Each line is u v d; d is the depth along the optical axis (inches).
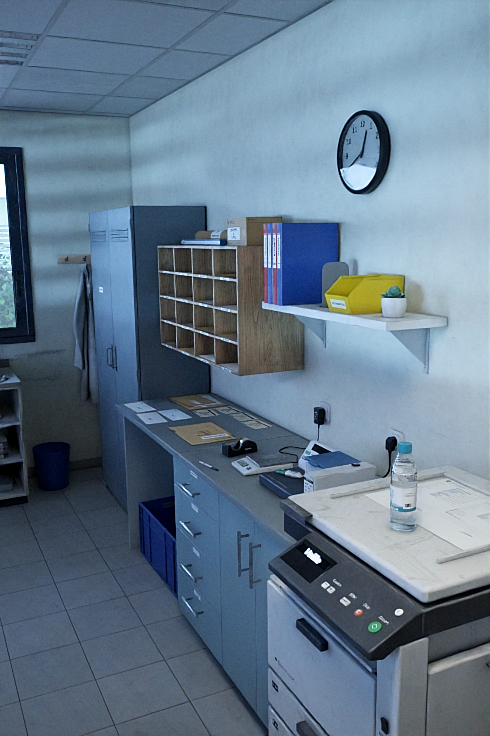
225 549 104.15
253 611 96.74
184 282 144.37
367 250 103.68
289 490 95.39
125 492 176.11
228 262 125.57
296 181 120.62
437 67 86.79
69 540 165.05
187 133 164.31
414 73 90.73
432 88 87.94
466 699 58.83
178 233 155.79
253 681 99.06
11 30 118.54
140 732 100.52
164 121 177.78
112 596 138.88
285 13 111.62
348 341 110.53
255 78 130.81
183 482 118.93
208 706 105.85
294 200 121.84
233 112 140.74
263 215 133.00
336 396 115.28
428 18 87.43
